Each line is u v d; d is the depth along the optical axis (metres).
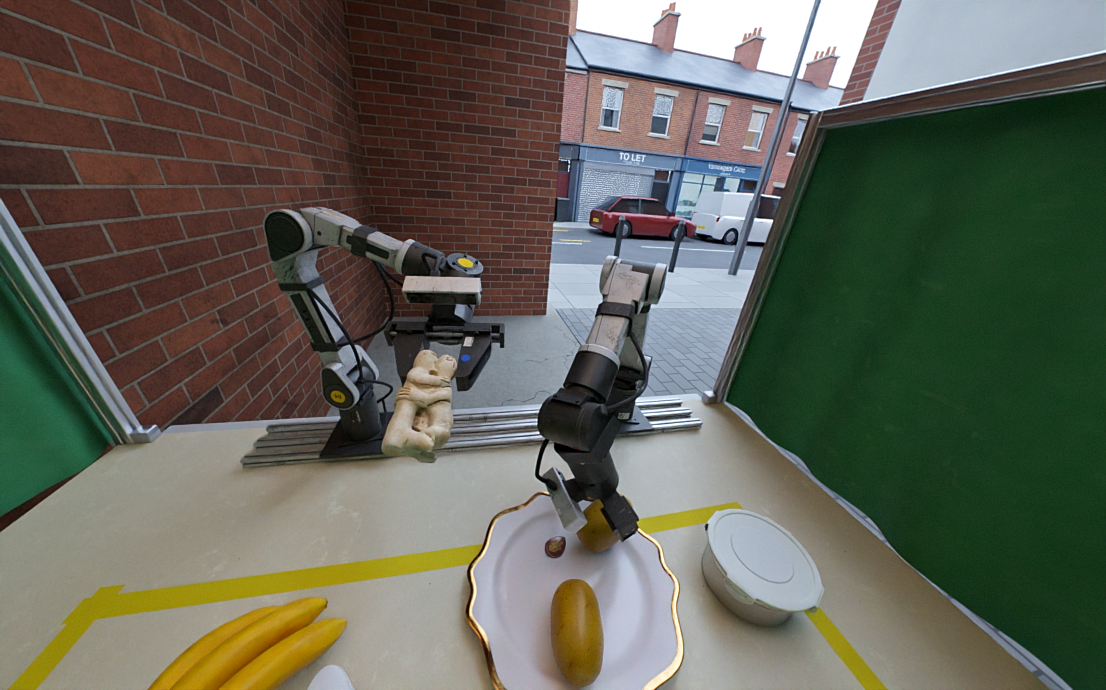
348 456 0.625
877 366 0.552
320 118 1.805
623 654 0.376
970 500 0.437
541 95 2.603
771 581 0.401
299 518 0.510
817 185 0.648
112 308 0.724
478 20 2.312
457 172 2.737
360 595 0.420
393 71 2.348
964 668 0.384
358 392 0.581
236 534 0.478
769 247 0.718
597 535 0.460
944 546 0.464
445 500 0.563
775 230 0.701
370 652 0.368
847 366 0.611
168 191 0.871
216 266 1.040
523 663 0.356
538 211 3.016
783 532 0.465
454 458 0.652
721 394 0.878
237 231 1.140
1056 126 0.367
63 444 0.530
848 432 0.600
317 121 1.768
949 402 0.471
